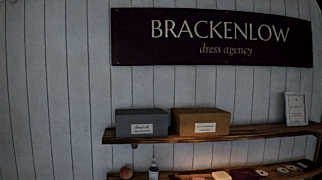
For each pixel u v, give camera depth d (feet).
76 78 3.862
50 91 3.886
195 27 3.697
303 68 3.889
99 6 3.699
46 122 3.962
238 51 3.761
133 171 4.119
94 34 3.763
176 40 3.724
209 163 4.117
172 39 3.721
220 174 3.645
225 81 3.905
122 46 3.726
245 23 3.693
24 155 4.045
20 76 3.841
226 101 3.956
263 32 3.717
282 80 3.917
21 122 3.956
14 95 3.886
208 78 3.894
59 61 3.817
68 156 4.056
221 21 3.686
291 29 3.710
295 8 3.721
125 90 3.903
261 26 3.702
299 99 3.696
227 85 3.916
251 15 3.675
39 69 3.830
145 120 3.277
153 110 3.638
